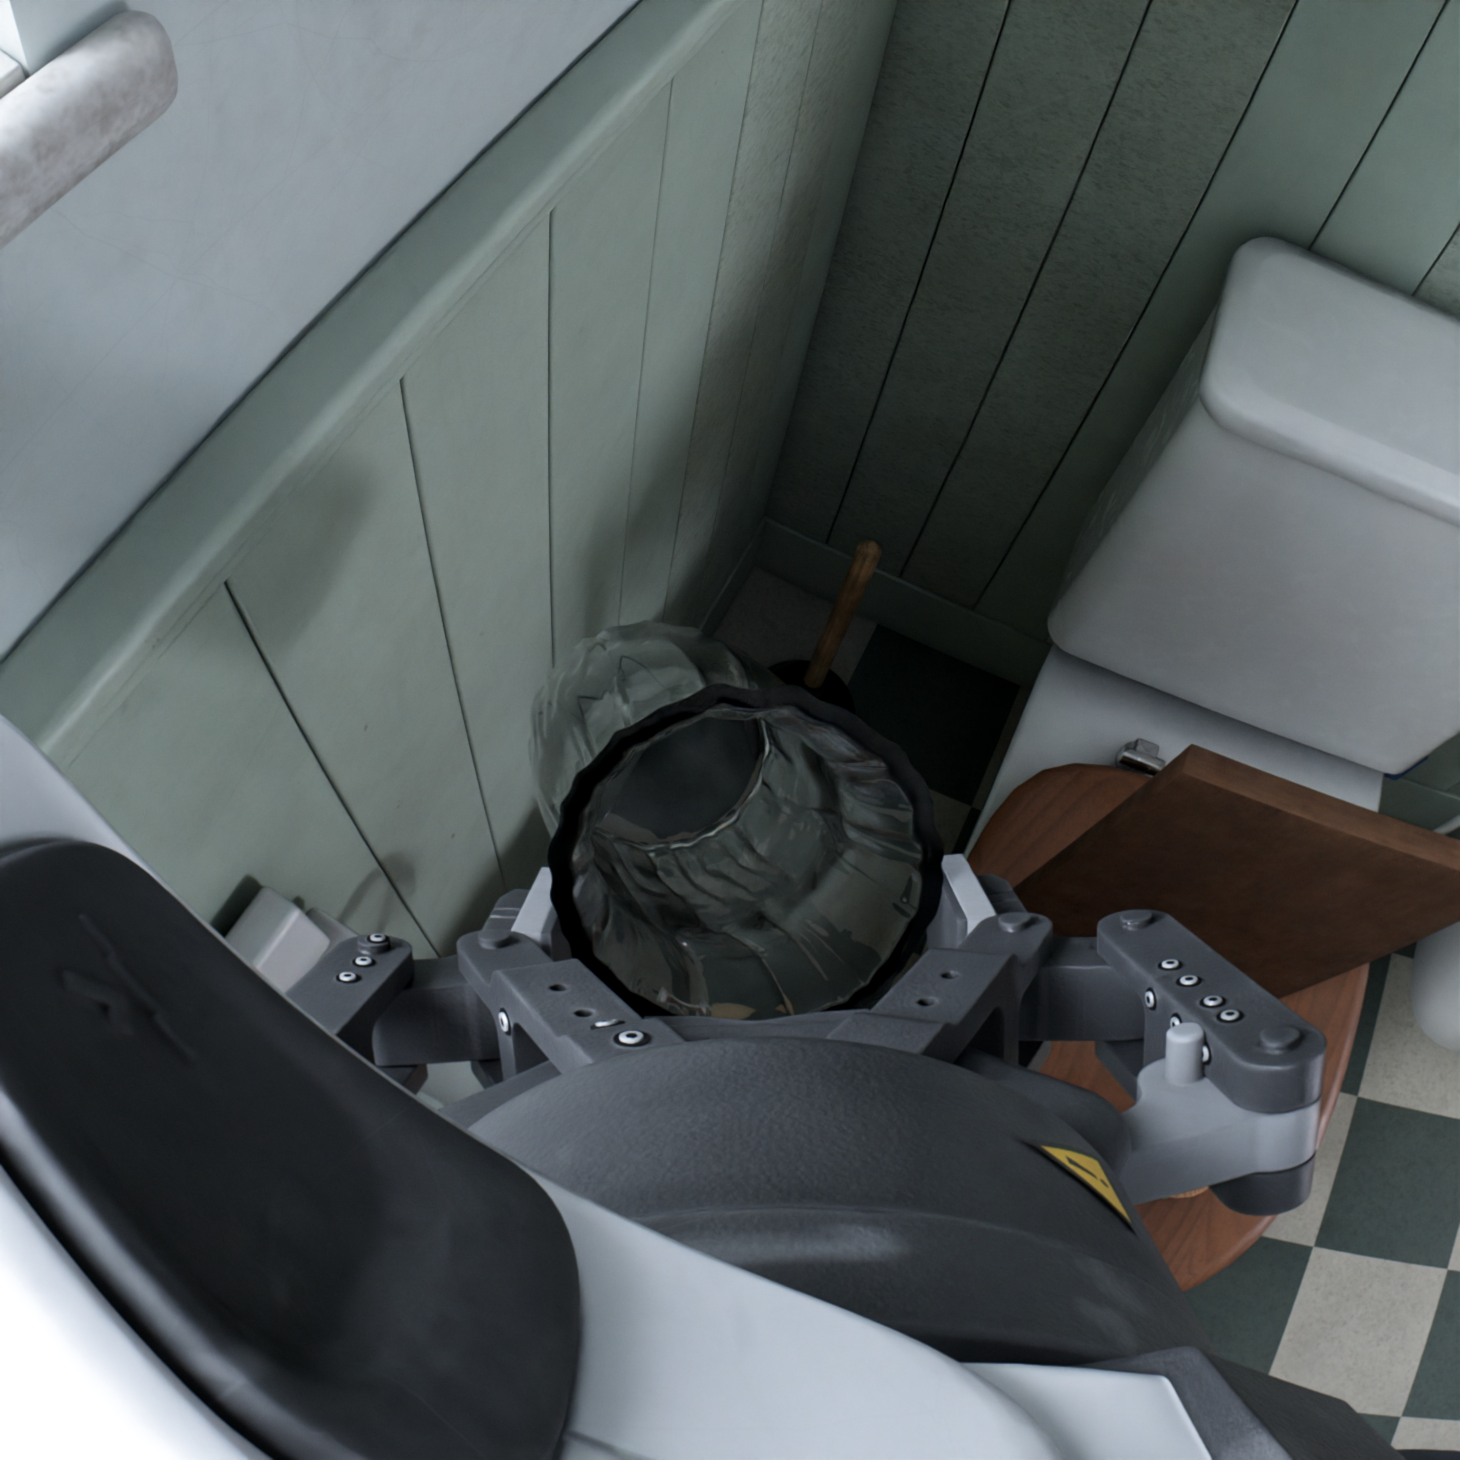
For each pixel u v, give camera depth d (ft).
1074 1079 2.272
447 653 1.771
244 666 1.149
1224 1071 0.361
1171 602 2.977
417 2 1.125
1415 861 1.776
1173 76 2.839
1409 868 1.797
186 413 0.993
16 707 0.783
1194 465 2.668
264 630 1.174
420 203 1.283
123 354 0.881
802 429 4.228
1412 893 1.845
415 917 2.180
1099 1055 0.483
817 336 3.909
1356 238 2.851
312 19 0.977
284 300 1.092
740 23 1.942
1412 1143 3.112
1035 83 3.021
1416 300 2.814
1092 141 3.045
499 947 0.505
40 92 0.667
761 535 4.710
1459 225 2.705
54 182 0.680
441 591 1.653
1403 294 2.824
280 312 1.092
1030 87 3.034
